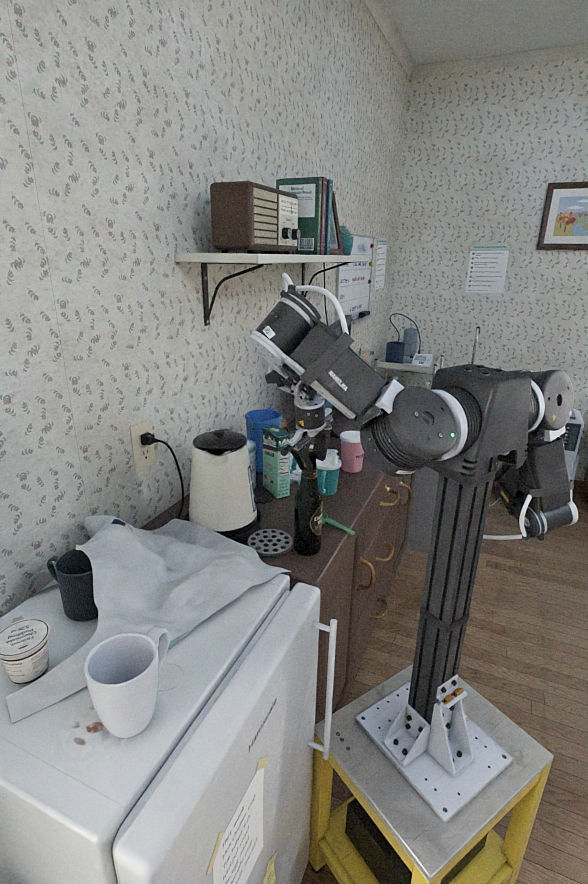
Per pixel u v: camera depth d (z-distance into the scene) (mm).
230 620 781
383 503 1489
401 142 2804
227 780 603
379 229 2666
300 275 1783
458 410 650
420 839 815
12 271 760
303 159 1653
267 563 993
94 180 876
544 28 2226
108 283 944
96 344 941
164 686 660
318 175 1790
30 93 742
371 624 1697
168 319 1129
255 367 1569
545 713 1577
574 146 2544
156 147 1006
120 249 959
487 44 2401
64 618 780
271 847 834
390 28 2214
